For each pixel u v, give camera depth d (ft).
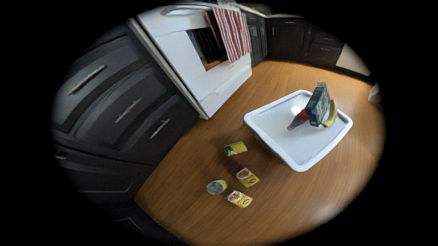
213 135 2.141
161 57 0.858
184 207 1.289
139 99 0.879
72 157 0.434
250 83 2.993
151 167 1.482
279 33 2.420
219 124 2.278
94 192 0.595
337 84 2.118
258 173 1.468
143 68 0.833
